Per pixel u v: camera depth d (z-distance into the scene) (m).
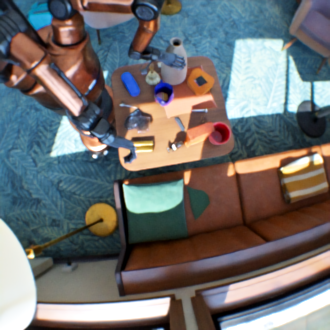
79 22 0.678
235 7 2.081
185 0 2.086
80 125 0.533
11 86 0.646
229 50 1.986
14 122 1.877
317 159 1.338
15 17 0.327
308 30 1.590
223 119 1.110
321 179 1.314
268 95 1.918
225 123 1.107
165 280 0.928
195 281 0.927
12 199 1.770
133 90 1.093
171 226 1.204
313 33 1.578
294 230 0.995
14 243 0.437
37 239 1.721
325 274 0.810
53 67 0.410
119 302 0.806
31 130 1.864
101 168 1.815
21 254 0.437
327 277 0.784
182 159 1.080
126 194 1.266
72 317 0.786
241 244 1.007
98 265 1.457
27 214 1.752
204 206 1.337
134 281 0.926
